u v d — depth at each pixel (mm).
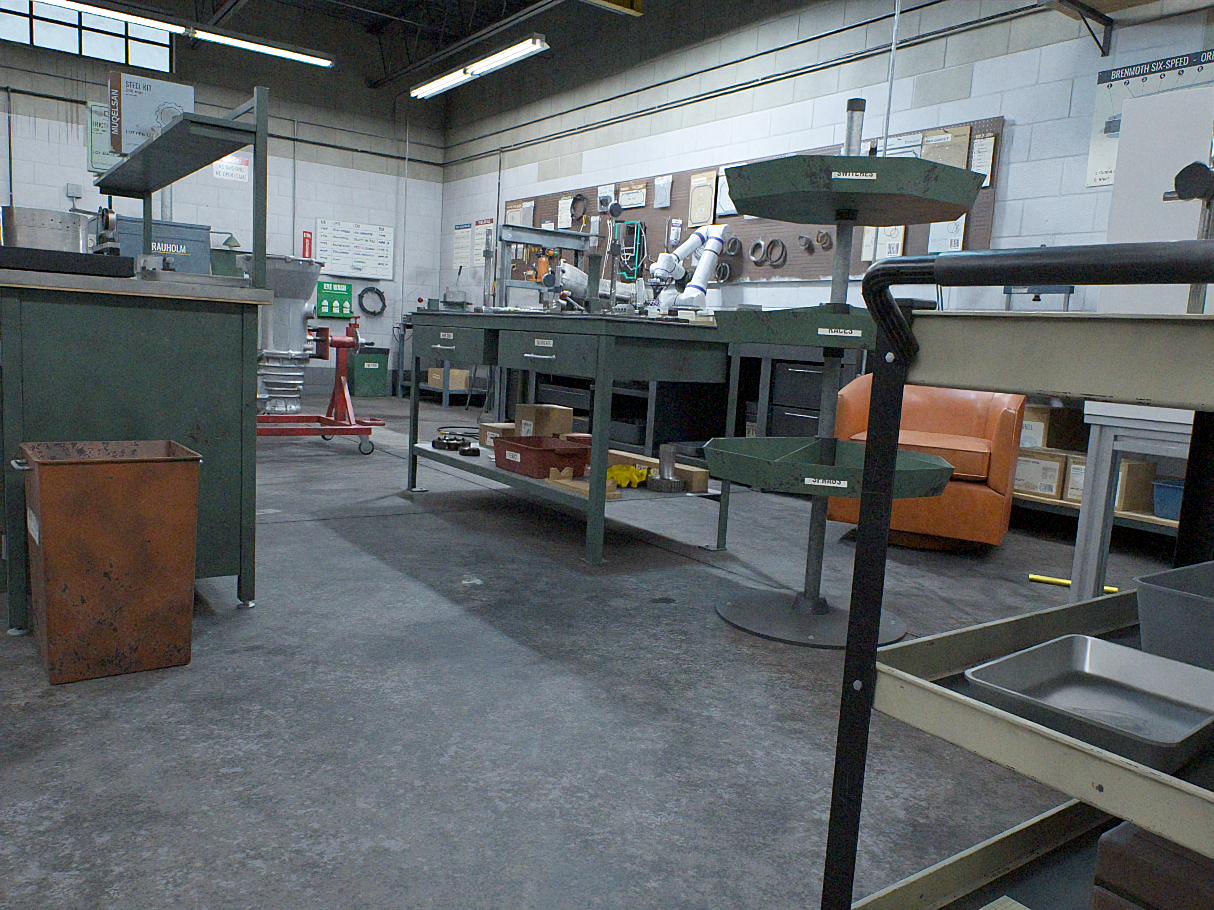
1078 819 1321
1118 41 4672
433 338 4382
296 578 2956
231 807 1554
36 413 2257
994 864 1197
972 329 851
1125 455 4699
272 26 9627
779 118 6564
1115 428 1815
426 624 2577
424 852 1456
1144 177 1742
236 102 9528
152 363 2392
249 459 2563
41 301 2231
